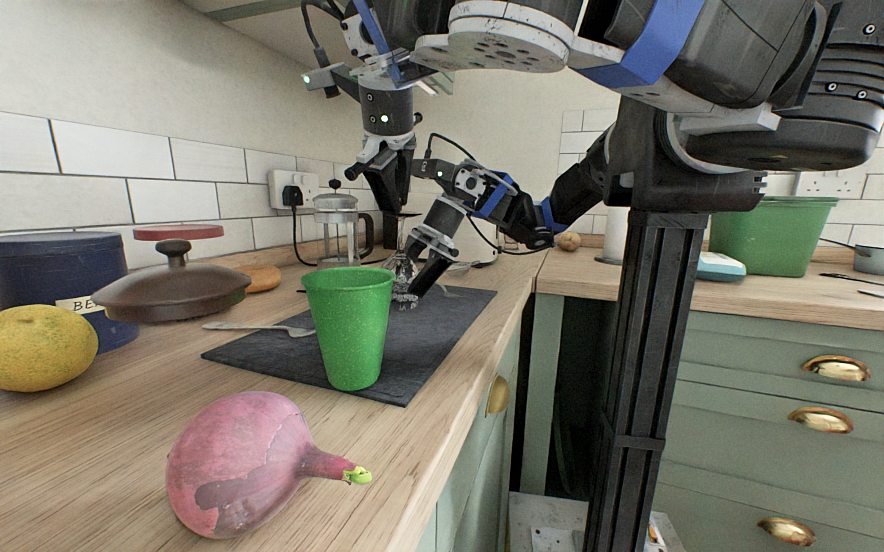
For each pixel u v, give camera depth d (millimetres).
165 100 600
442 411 297
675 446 812
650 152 336
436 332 458
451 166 477
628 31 147
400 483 222
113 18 524
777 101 196
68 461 233
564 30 142
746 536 800
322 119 970
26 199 451
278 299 597
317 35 721
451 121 1414
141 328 459
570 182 587
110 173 530
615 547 484
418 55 210
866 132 198
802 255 851
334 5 293
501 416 689
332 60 855
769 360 713
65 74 481
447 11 175
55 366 291
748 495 773
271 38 740
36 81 457
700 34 157
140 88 565
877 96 194
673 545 628
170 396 309
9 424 268
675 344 408
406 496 212
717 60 168
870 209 1038
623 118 408
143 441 253
